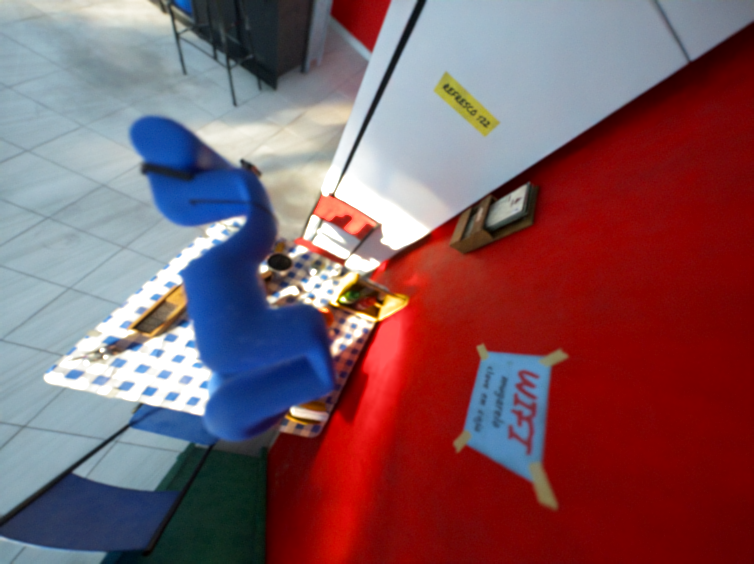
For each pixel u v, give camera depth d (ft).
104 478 3.384
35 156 3.962
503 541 0.901
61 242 3.829
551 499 0.859
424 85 1.879
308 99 7.047
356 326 3.275
